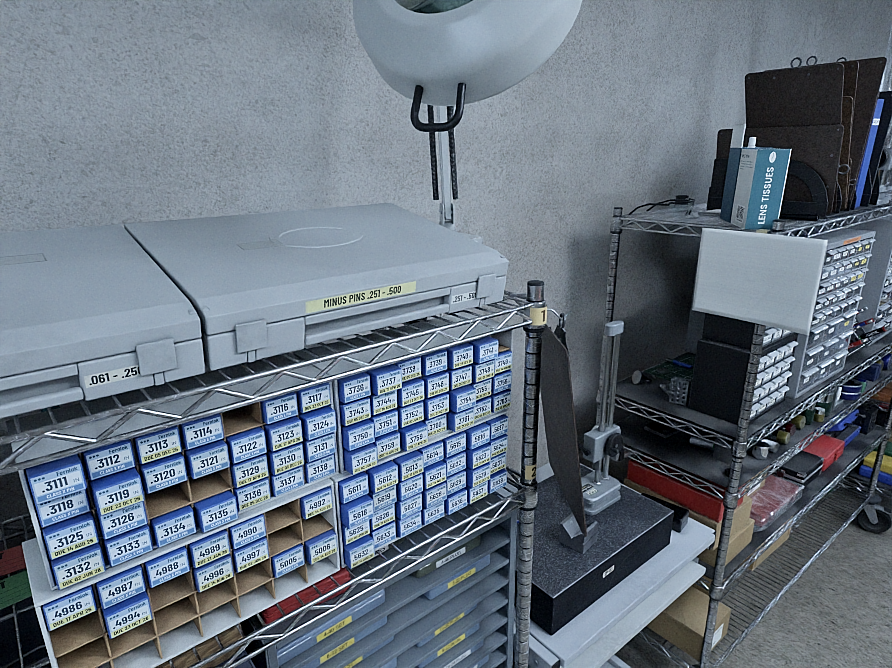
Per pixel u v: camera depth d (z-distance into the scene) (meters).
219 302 0.582
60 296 0.550
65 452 0.498
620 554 1.322
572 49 1.634
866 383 2.196
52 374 0.495
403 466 0.773
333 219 0.876
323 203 1.267
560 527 1.329
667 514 1.439
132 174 1.025
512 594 1.135
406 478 0.782
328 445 0.706
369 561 0.932
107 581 0.571
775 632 2.159
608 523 1.406
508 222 1.641
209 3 1.037
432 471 0.816
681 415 1.660
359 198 1.320
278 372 0.605
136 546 0.585
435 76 0.538
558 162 1.711
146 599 0.592
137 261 0.646
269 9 1.102
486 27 0.513
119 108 0.990
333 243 0.771
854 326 2.102
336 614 0.851
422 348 0.724
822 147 1.509
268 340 0.616
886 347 2.188
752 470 1.668
